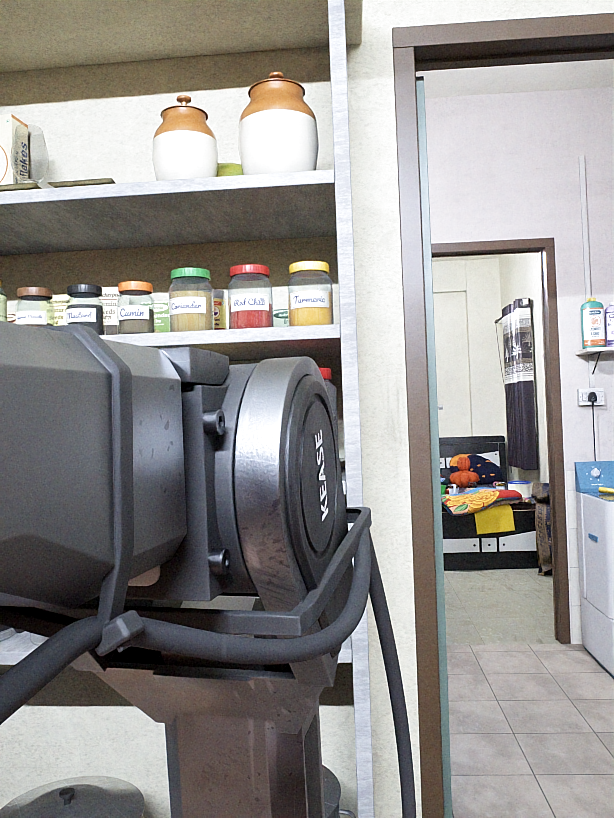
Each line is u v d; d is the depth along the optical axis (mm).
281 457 147
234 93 1596
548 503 5183
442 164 3573
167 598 146
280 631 154
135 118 1612
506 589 4641
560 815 1995
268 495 144
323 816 238
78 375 101
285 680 193
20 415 88
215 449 150
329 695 1562
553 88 3514
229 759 212
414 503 1550
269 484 144
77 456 100
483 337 7350
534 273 5939
